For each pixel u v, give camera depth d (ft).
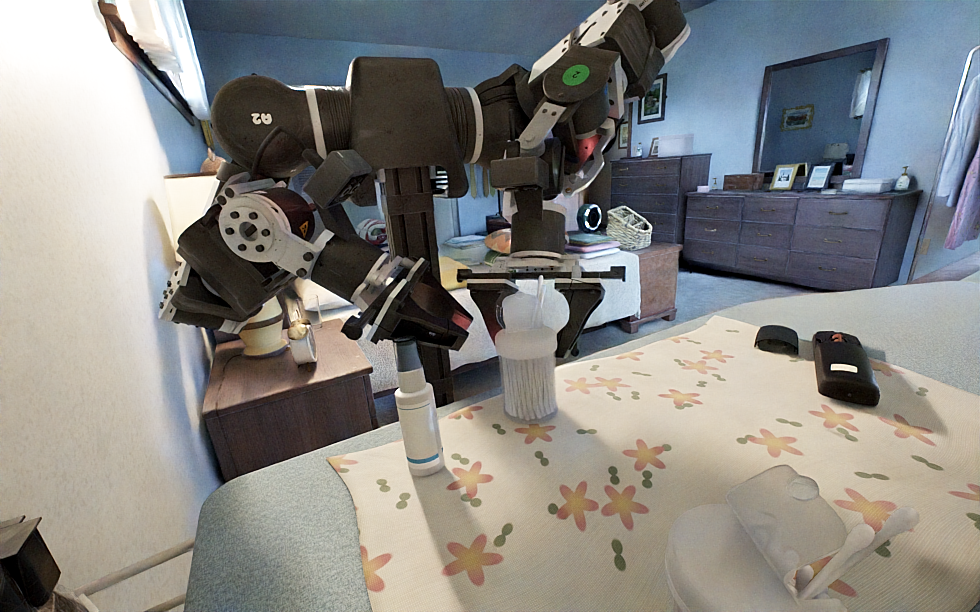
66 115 2.157
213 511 1.021
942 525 0.842
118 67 3.465
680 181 12.890
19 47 1.827
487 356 6.676
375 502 1.001
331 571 0.842
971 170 7.476
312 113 1.520
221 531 0.960
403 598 0.773
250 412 3.376
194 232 1.203
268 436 3.495
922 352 1.546
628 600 0.744
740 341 1.735
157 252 3.279
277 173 1.556
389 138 1.600
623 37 1.314
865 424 1.166
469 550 0.864
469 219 17.214
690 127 13.754
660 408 1.309
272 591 0.809
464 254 8.965
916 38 8.889
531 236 1.299
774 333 1.664
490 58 15.954
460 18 12.183
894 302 2.047
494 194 17.497
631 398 1.372
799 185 11.369
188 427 2.971
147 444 2.171
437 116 1.643
